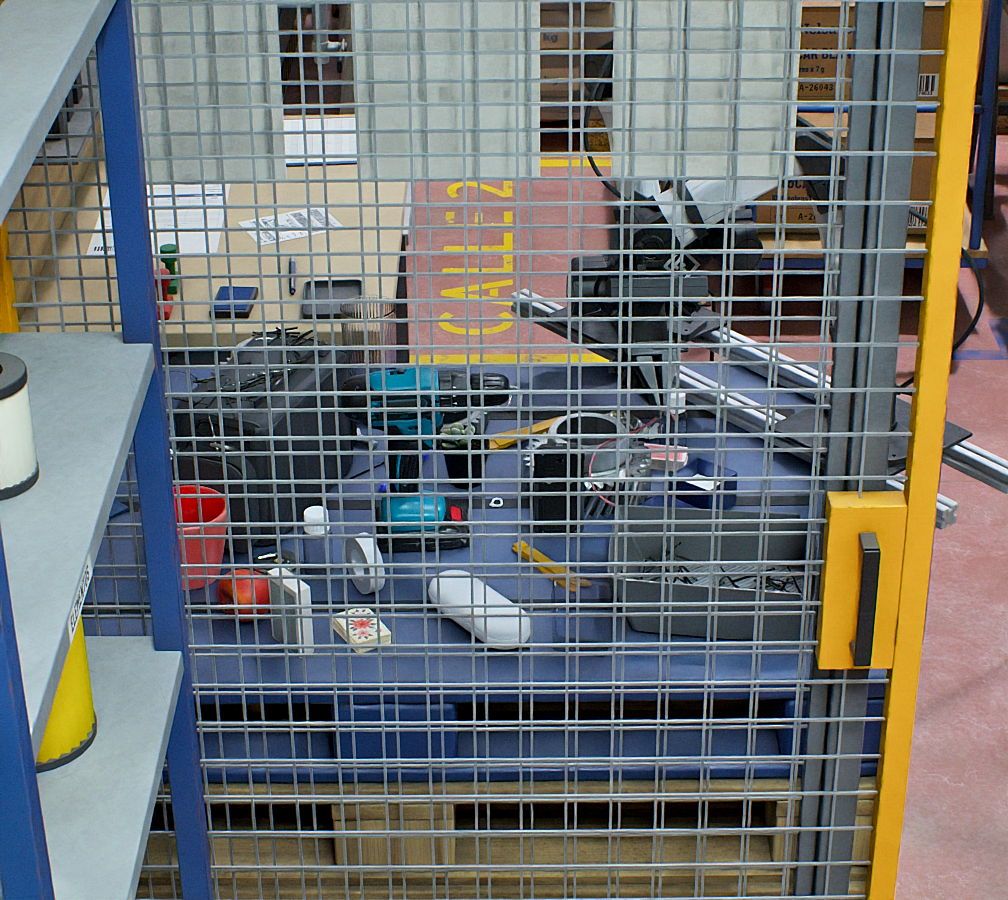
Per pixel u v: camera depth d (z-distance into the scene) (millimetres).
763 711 2749
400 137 2141
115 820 1961
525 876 2644
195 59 2026
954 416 4895
